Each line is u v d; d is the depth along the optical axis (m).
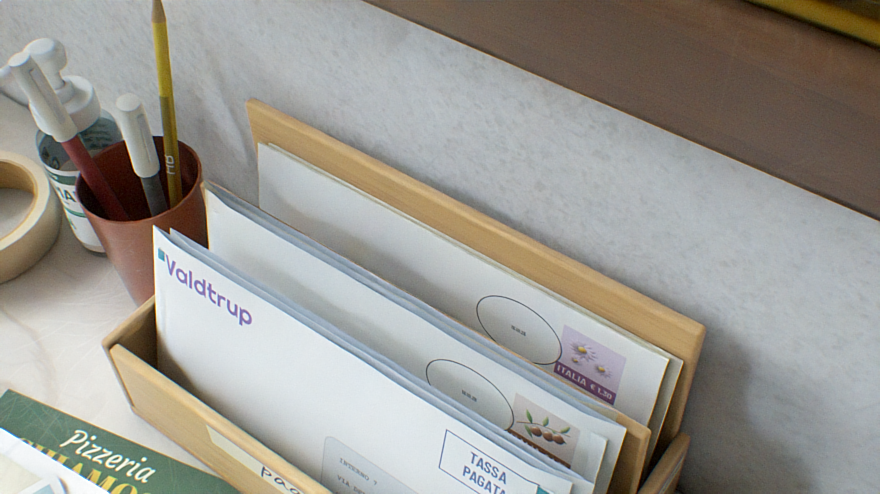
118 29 0.551
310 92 0.474
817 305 0.361
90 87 0.534
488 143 0.417
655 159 0.365
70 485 0.494
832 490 0.424
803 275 0.356
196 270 0.445
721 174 0.350
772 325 0.382
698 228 0.374
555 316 0.423
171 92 0.511
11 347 0.557
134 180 0.556
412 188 0.439
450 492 0.405
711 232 0.371
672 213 0.377
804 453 0.420
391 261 0.471
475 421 0.384
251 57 0.486
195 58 0.520
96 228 0.513
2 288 0.585
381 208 0.457
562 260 0.408
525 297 0.429
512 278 0.428
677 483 0.496
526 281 0.427
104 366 0.546
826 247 0.342
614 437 0.384
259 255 0.463
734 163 0.343
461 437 0.387
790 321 0.375
